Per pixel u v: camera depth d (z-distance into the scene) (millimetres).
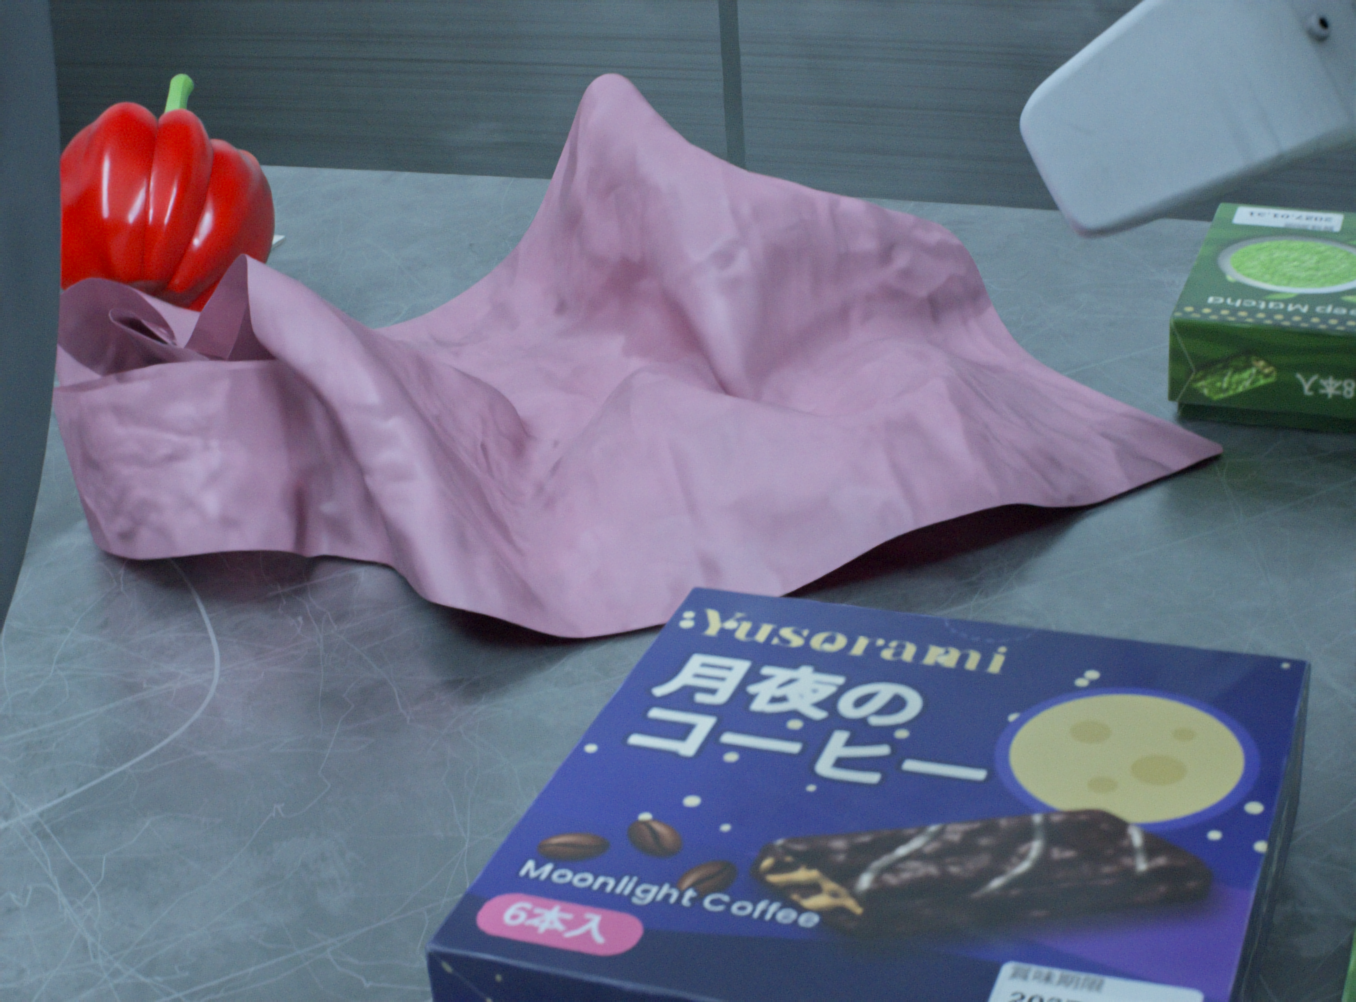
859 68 1984
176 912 502
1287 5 470
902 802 456
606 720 491
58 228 167
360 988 474
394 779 548
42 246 166
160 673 602
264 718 578
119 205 788
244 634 619
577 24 2064
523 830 455
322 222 941
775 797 460
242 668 602
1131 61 484
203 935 494
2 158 162
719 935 419
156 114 2279
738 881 434
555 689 582
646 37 2045
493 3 2086
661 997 405
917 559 634
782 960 411
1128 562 624
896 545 642
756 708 492
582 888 435
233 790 547
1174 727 473
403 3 2120
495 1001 421
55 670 607
